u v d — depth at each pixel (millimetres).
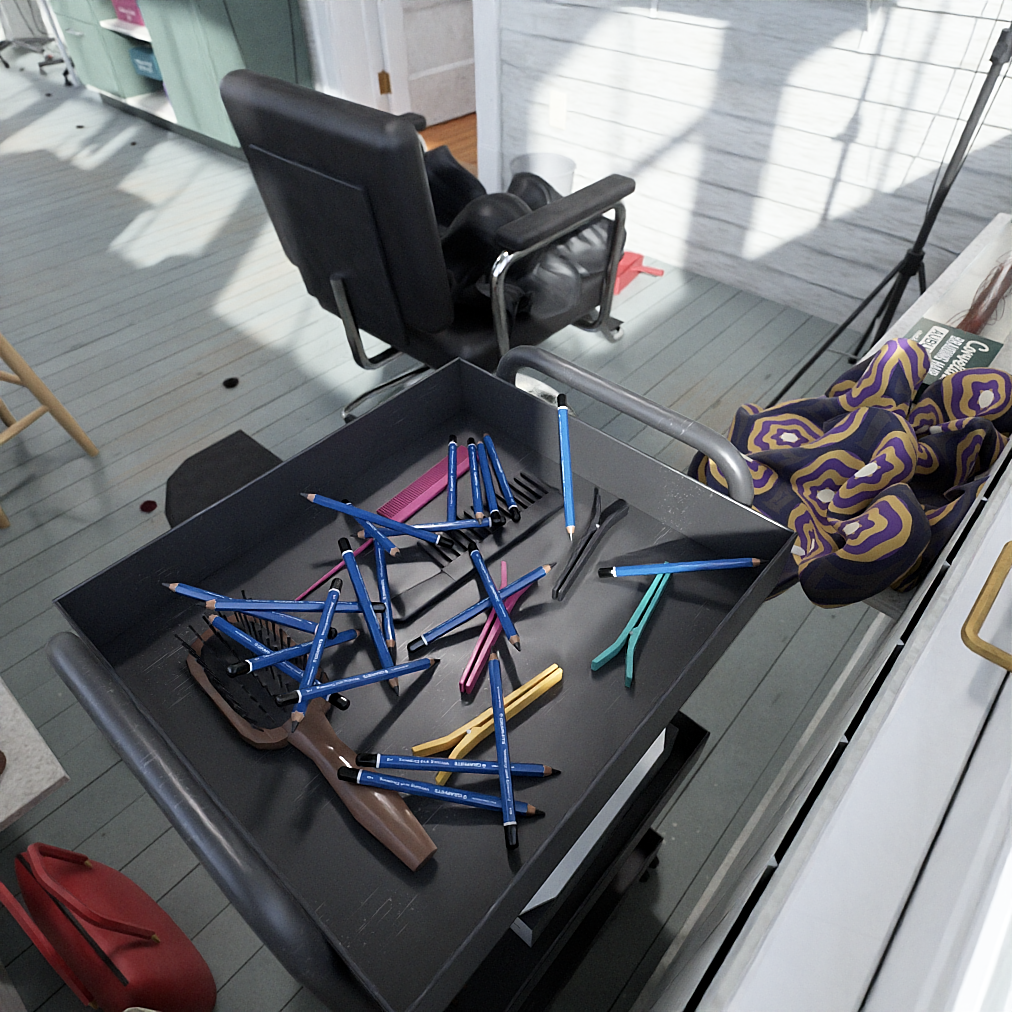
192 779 332
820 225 2076
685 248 2421
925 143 1788
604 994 962
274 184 1198
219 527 523
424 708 459
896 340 700
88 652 381
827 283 2151
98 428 1842
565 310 1357
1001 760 263
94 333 2174
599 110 2350
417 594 518
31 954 998
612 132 2367
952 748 303
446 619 509
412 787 404
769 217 2164
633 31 2133
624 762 396
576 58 2307
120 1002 802
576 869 614
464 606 517
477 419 675
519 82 2503
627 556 551
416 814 411
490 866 391
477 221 1254
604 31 2193
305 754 428
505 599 507
